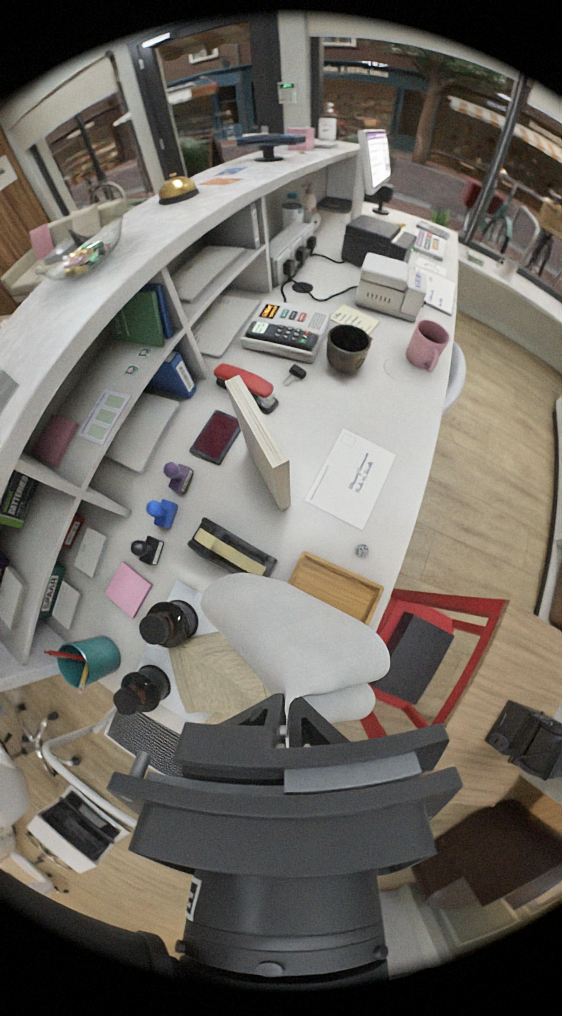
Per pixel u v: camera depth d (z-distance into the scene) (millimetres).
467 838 593
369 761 60
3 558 322
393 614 1009
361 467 513
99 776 922
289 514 498
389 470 512
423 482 504
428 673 852
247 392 323
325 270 671
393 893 540
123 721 657
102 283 252
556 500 1199
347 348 566
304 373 553
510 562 1168
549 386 1435
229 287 661
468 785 315
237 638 179
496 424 1358
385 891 575
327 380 564
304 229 602
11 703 1011
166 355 419
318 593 456
